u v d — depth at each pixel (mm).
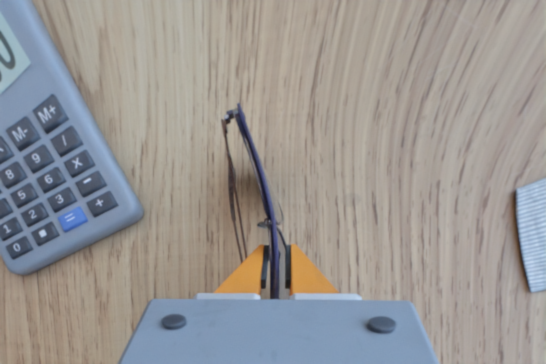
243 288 123
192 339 86
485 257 173
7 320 255
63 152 211
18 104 215
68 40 221
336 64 185
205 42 201
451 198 175
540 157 167
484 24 173
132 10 210
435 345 183
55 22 222
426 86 176
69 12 220
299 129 190
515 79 170
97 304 234
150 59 209
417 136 177
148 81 211
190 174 209
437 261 179
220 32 199
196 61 203
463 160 173
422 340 79
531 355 172
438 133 175
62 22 221
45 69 208
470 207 173
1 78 215
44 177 216
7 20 209
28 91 212
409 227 181
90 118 213
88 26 217
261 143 196
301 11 189
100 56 217
